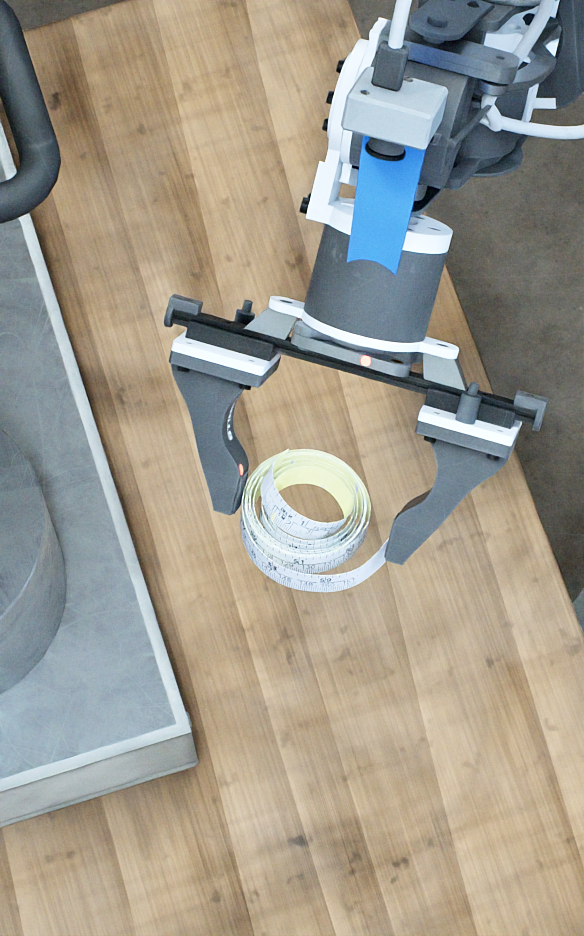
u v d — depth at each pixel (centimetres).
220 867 136.4
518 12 118.7
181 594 141.6
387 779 137.9
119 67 152.6
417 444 144.3
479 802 137.3
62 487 136.2
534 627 140.5
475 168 122.0
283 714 139.2
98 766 132.3
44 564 126.1
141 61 152.8
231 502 120.9
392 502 143.1
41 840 137.1
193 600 141.5
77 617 133.8
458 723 138.8
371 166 111.8
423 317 117.2
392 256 114.7
